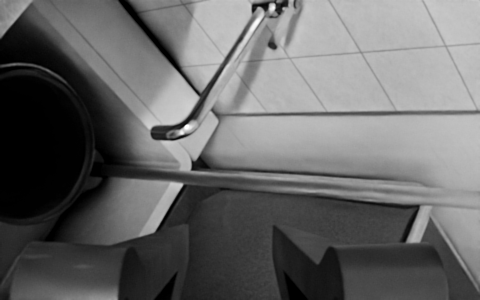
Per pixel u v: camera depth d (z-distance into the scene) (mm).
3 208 1231
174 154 1361
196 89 1429
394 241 1218
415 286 121
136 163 1467
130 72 1280
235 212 1500
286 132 1418
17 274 118
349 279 120
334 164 1434
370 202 1496
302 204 1406
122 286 120
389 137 1262
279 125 1409
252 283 1329
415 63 1054
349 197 938
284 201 1439
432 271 122
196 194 1644
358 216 1307
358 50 1092
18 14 513
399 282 121
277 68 1234
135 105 1289
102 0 1232
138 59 1294
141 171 1242
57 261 120
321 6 1048
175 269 173
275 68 1237
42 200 1250
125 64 1271
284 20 955
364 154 1349
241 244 1420
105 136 1438
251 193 1527
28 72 1172
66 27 1176
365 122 1259
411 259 124
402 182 1273
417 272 122
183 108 1379
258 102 1358
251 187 1059
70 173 1270
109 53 1244
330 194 958
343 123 1295
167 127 915
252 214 1465
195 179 1142
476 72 1007
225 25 1201
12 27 1230
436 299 120
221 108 1445
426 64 1044
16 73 1155
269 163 1565
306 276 150
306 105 1288
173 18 1257
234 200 1531
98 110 1349
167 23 1279
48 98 1269
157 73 1329
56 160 1309
